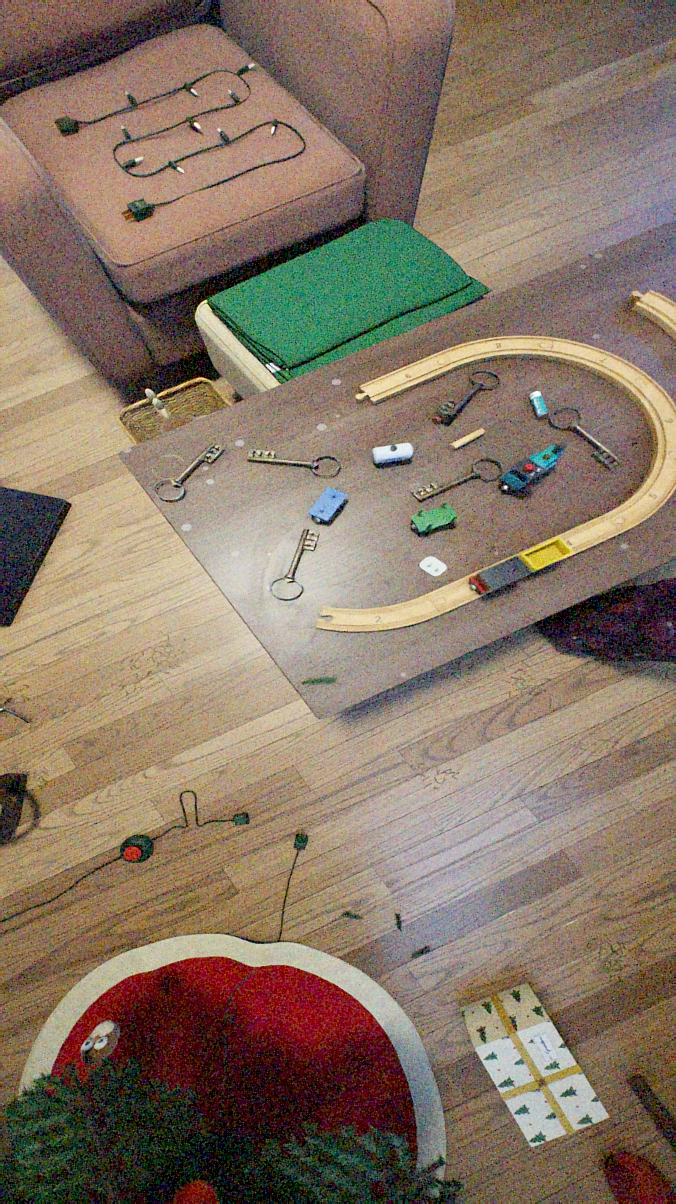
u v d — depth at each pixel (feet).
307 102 2.608
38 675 3.391
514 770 3.129
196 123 2.496
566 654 3.266
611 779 3.093
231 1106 2.538
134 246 2.423
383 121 2.334
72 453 3.739
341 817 3.114
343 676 1.825
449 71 4.375
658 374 2.028
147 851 3.065
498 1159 2.711
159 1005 2.857
